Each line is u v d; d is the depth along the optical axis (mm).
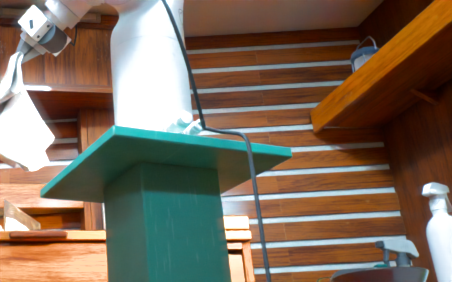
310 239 1751
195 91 700
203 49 1994
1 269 1140
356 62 1773
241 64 1962
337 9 1905
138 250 715
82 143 1808
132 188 747
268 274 636
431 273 1645
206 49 1994
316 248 1737
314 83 1934
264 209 1785
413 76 1573
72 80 1772
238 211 1785
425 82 1606
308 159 1836
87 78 1782
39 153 1295
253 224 1769
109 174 774
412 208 1723
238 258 1221
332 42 1986
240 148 724
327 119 1783
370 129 1864
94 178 784
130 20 845
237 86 1937
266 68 1960
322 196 1793
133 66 813
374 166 1827
